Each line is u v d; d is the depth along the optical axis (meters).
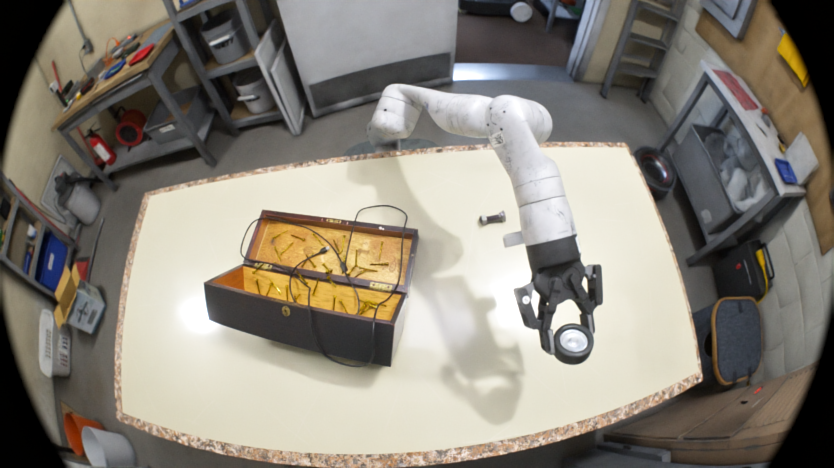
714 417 0.614
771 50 0.651
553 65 2.194
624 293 0.650
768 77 0.777
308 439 0.534
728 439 0.405
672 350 0.577
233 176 0.826
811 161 0.584
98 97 1.040
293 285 0.631
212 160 1.767
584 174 0.798
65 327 1.221
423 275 0.686
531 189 0.404
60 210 1.487
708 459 0.449
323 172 0.813
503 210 0.724
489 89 2.037
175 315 0.643
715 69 0.989
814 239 0.621
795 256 0.796
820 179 0.523
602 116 1.942
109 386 1.148
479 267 0.691
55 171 1.395
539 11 2.663
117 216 1.683
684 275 1.415
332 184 0.795
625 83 2.094
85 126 1.684
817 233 0.587
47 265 1.157
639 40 1.556
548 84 2.079
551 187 0.397
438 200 0.767
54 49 0.824
